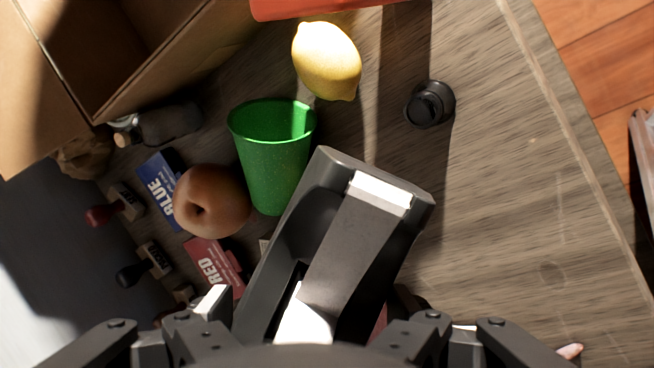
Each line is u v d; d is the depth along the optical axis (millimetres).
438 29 356
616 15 999
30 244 602
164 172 557
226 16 346
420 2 355
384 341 113
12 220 596
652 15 967
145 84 397
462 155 386
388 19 372
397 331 119
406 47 373
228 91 484
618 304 370
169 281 685
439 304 459
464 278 433
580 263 373
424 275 454
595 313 383
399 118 400
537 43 930
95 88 445
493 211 392
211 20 337
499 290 419
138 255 708
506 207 385
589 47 1050
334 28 364
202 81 497
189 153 553
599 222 353
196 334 117
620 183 955
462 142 381
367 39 387
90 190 689
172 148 561
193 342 112
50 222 631
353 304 180
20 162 437
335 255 156
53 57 424
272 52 438
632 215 967
